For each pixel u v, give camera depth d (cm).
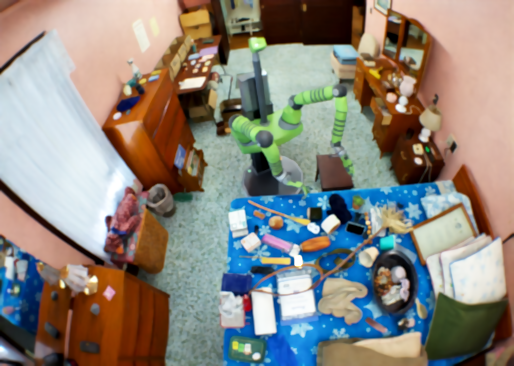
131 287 153.4
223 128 325.8
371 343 107.7
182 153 272.1
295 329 131.8
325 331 128.0
